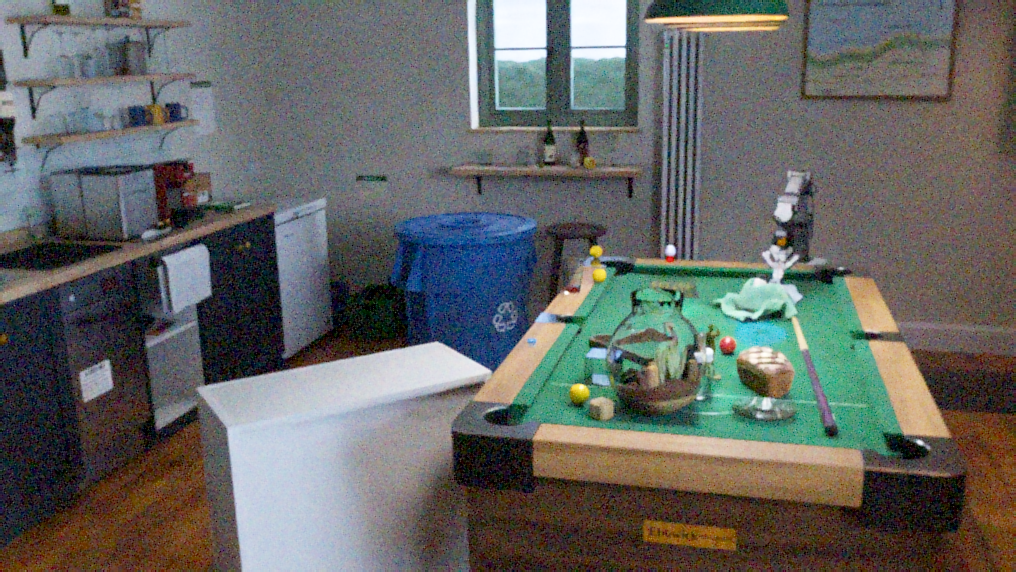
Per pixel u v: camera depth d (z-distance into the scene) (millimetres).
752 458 1895
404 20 5491
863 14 4821
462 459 2074
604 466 1984
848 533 1913
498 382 2369
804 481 1875
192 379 4331
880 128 4942
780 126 5075
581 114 5520
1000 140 4799
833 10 4854
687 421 2194
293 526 2446
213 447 2473
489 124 5661
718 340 2805
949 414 4225
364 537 2565
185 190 4635
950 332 5080
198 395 2553
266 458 2369
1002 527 3212
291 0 5647
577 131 5358
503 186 5576
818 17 4882
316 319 5429
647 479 1965
